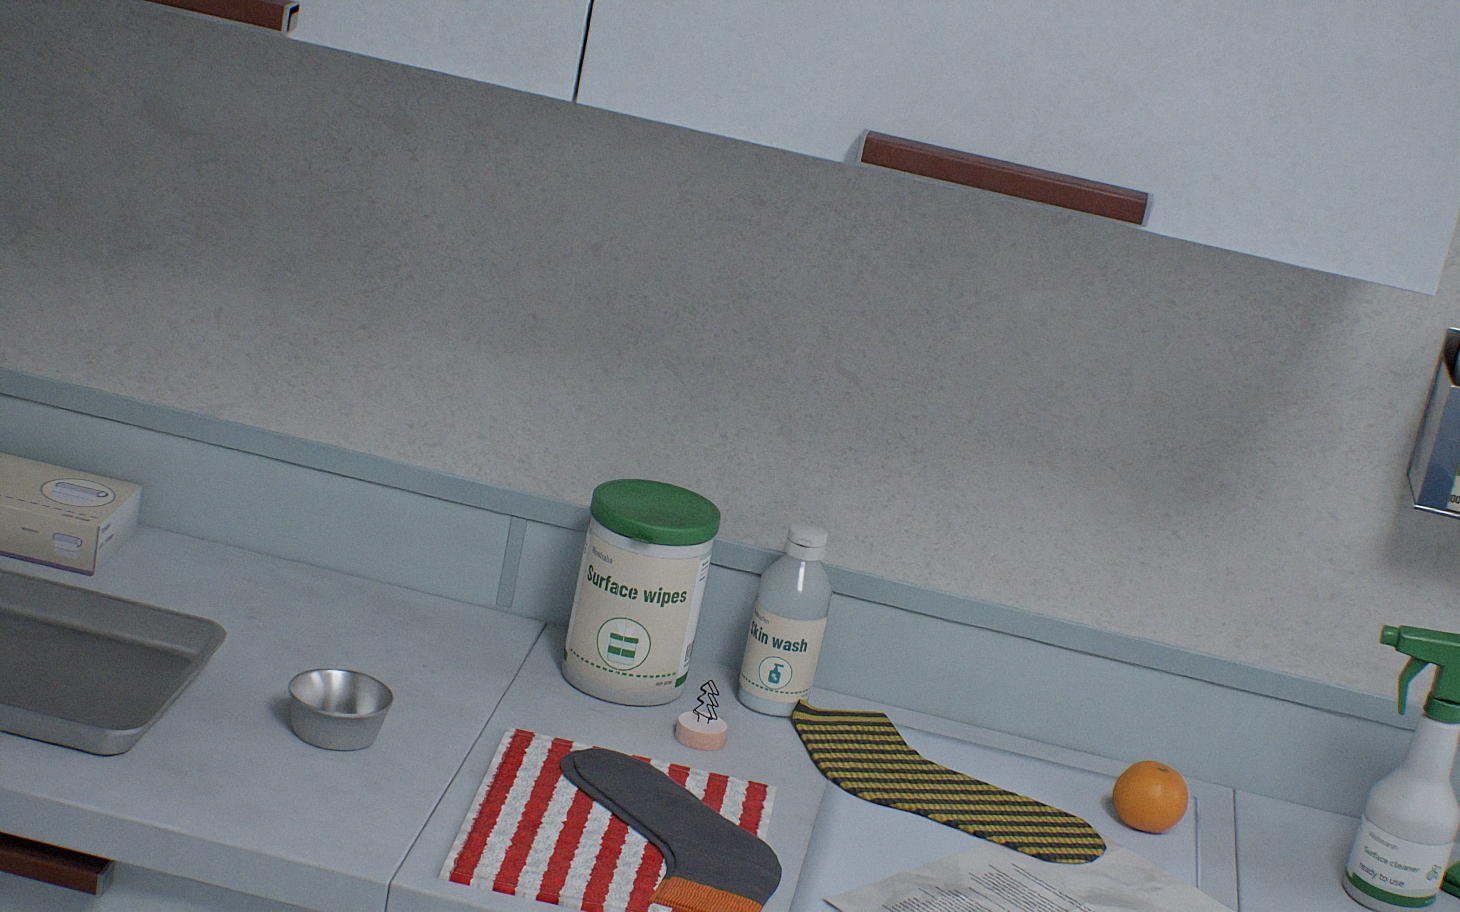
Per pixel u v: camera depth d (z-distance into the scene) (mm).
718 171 2213
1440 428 2104
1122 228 2177
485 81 1888
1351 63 1796
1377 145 1810
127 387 2350
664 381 2275
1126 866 2122
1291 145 1818
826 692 2328
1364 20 1786
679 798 2069
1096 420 2229
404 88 2231
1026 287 2204
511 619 2344
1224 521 2239
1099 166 1842
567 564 2338
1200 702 2290
